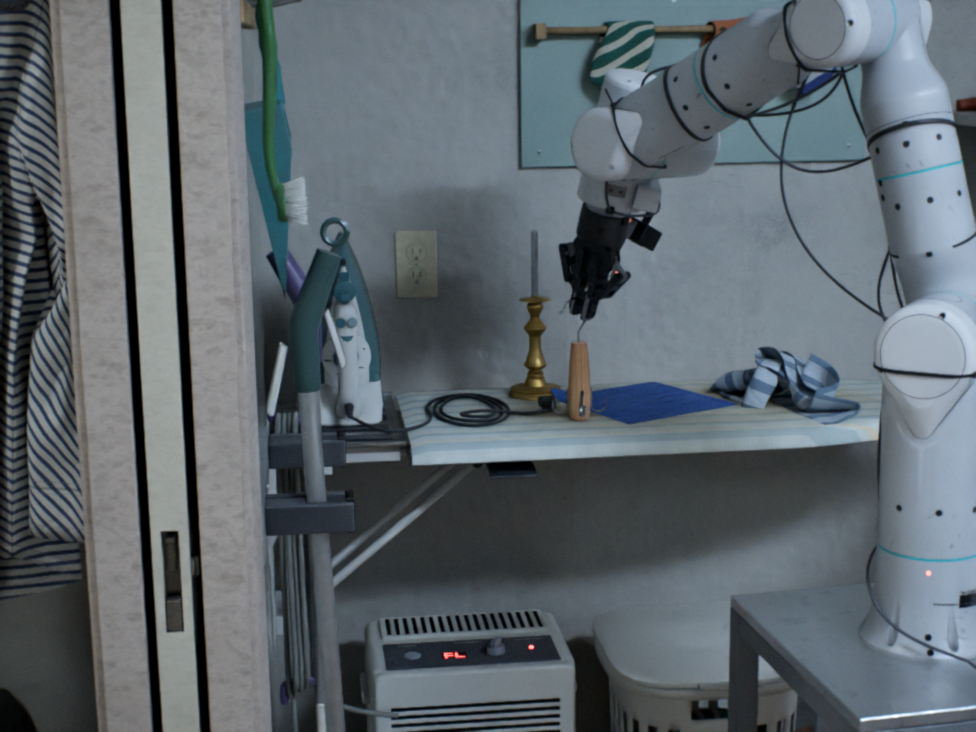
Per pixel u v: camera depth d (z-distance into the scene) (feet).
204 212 4.709
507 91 8.662
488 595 9.233
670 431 7.724
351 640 9.186
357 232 8.717
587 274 7.814
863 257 9.099
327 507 5.725
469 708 8.232
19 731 8.878
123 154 4.892
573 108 8.689
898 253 6.202
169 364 4.787
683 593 9.379
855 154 8.934
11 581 5.865
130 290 4.955
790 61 6.131
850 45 5.912
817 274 9.086
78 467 5.676
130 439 4.818
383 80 8.569
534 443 7.599
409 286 8.796
